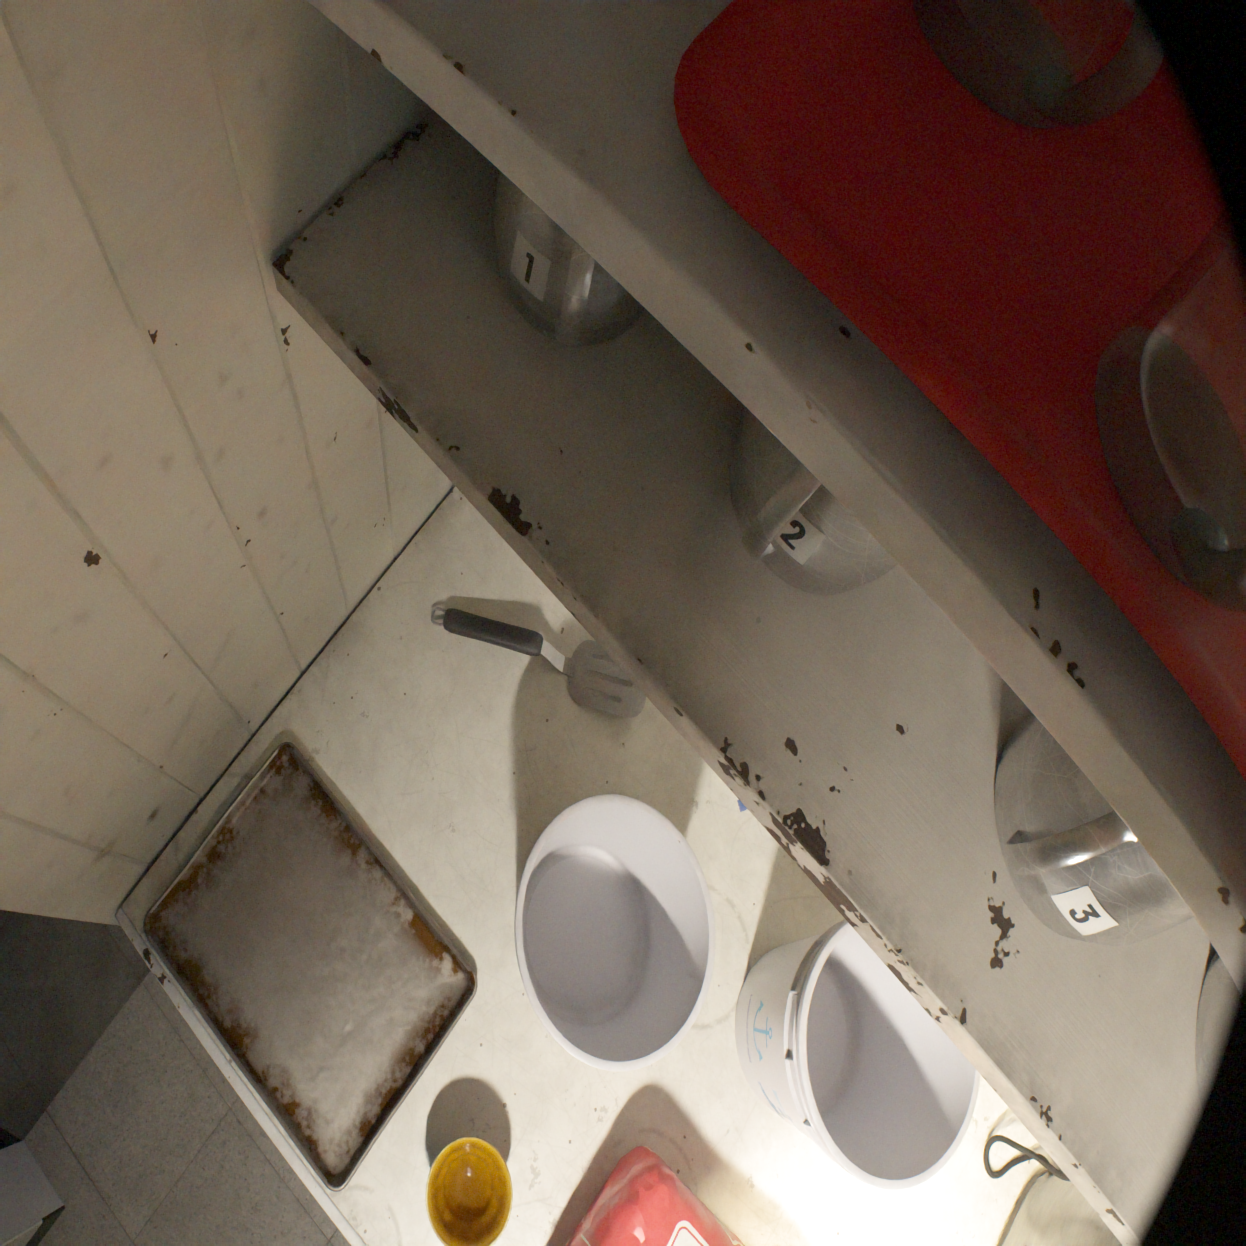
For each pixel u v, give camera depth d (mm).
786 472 360
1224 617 193
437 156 481
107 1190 1412
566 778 878
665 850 727
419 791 862
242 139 383
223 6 326
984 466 203
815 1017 814
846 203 223
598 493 419
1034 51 260
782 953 768
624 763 888
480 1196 737
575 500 417
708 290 212
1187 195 249
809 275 193
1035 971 359
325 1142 753
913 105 240
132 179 340
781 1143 780
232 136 378
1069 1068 345
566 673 912
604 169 223
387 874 829
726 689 391
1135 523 199
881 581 416
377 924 818
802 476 323
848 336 212
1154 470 205
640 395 439
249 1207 1428
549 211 240
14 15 251
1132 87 263
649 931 820
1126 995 357
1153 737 183
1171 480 205
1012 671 202
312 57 390
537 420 429
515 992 809
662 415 436
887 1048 749
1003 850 372
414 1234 735
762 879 860
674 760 893
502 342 443
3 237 299
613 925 829
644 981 797
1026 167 238
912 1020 715
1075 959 362
